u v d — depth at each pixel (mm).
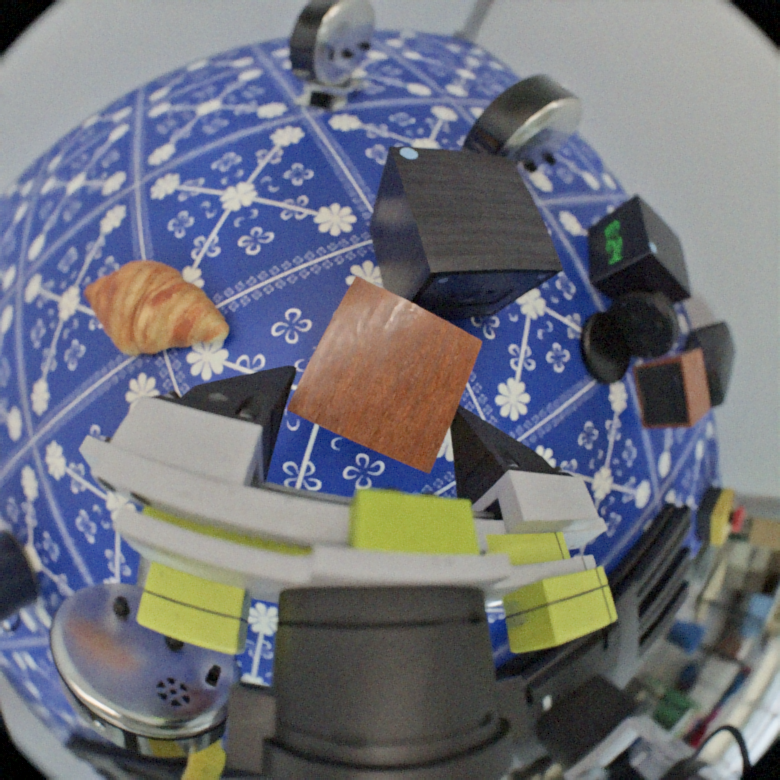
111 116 151
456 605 52
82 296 149
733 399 258
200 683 78
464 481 128
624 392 244
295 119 201
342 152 206
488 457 114
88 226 150
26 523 111
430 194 124
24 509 113
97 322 153
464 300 175
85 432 144
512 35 229
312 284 191
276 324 184
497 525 91
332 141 205
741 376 235
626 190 295
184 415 72
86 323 150
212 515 55
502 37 246
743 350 221
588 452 226
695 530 275
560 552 86
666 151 194
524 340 221
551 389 222
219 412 81
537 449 215
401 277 158
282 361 183
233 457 69
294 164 196
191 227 175
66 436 139
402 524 60
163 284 144
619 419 239
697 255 242
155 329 140
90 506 139
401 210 133
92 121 142
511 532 89
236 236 182
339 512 68
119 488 50
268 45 205
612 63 155
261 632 159
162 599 51
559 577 65
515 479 96
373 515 59
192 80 179
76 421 143
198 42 148
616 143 256
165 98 170
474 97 254
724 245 193
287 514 63
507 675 177
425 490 194
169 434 66
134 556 144
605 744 75
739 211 145
